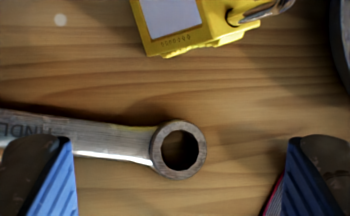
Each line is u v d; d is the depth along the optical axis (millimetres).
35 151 112
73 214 124
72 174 121
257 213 291
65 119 247
